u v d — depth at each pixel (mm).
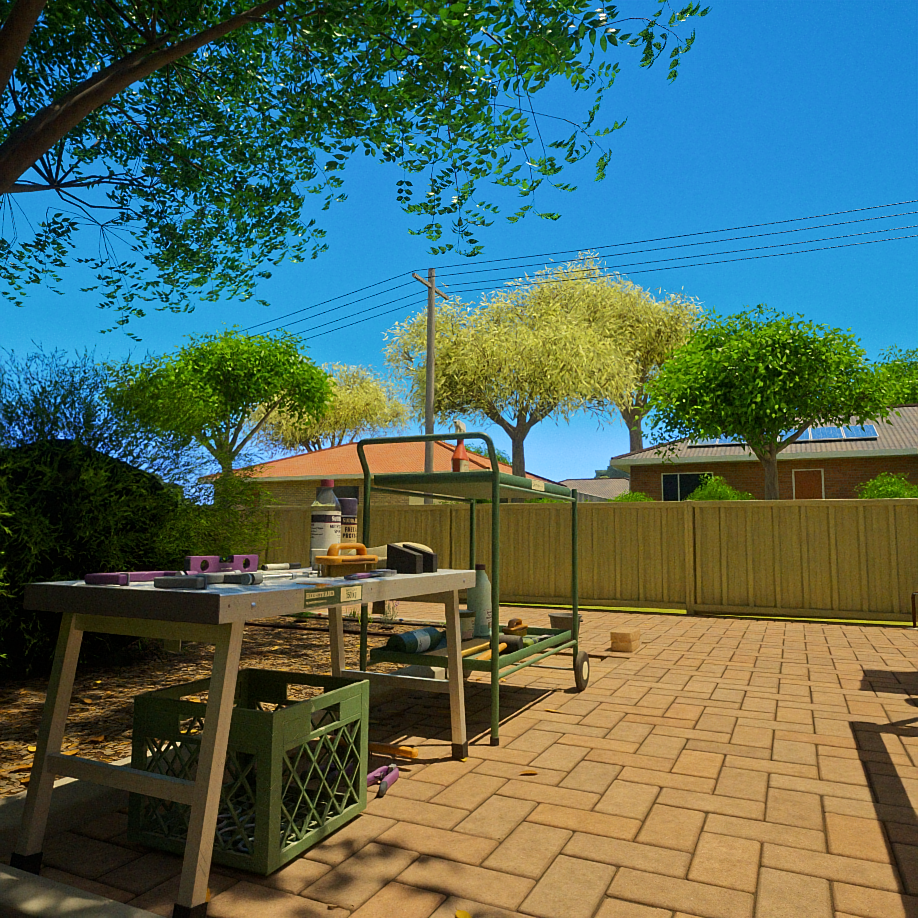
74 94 6044
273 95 6996
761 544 5439
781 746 2036
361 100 5994
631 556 5850
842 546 5204
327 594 1323
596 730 2189
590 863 1294
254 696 1640
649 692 2740
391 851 1331
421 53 3903
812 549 5286
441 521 6637
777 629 4723
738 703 2571
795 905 1149
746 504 5483
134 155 7826
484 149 4238
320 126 5592
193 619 1091
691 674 3111
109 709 2211
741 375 14908
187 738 1304
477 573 2854
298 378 23496
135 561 2699
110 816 1486
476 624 2790
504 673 2098
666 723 2281
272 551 7454
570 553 6078
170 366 21201
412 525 6737
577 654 2754
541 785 1696
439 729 2185
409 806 1557
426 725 2236
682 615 5528
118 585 1242
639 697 2651
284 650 3378
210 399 21464
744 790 1676
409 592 1604
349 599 1388
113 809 1517
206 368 23702
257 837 1223
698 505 5634
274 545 7455
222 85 6753
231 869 1254
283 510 7406
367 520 2277
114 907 997
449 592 1875
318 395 22976
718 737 2125
